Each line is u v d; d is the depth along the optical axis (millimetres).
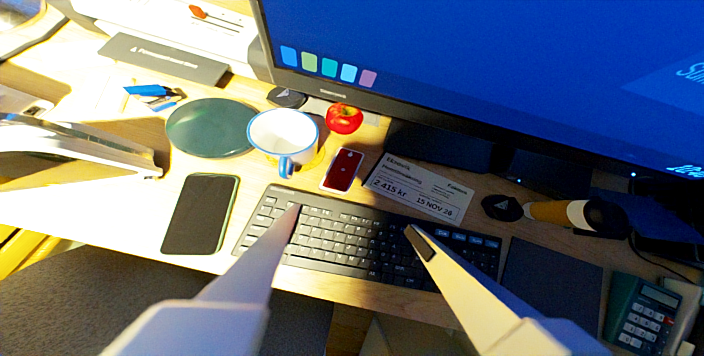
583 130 183
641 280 323
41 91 259
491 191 350
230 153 266
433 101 180
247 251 56
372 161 322
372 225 279
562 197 343
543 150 229
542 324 55
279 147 288
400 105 195
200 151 258
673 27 98
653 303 321
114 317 209
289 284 256
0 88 229
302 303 324
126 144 217
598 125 173
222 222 251
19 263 407
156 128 274
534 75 137
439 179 336
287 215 89
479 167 343
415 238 116
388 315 899
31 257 421
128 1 245
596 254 357
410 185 323
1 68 257
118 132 264
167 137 258
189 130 261
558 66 128
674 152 191
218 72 281
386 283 266
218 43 260
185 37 258
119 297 228
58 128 161
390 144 322
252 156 288
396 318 893
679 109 143
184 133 259
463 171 350
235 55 268
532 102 161
